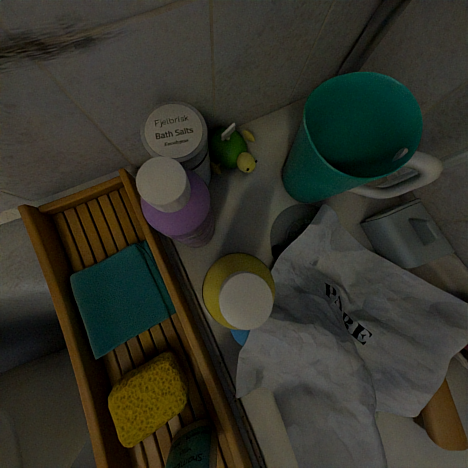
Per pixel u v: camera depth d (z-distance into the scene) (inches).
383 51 10.96
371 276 11.40
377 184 12.95
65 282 10.32
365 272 11.63
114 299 10.39
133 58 7.10
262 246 12.01
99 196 11.67
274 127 13.29
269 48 9.20
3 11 5.33
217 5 6.92
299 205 12.44
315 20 9.17
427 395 8.85
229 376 10.86
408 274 10.88
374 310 10.74
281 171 12.82
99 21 6.03
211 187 12.45
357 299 11.33
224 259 5.67
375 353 9.85
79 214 11.42
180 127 8.10
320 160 7.74
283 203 12.49
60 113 7.73
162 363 9.16
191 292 11.37
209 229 8.34
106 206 11.55
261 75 10.34
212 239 11.95
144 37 6.74
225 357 10.97
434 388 8.77
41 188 10.78
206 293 5.44
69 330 9.48
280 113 13.47
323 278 11.06
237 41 8.22
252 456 10.37
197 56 7.97
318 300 9.58
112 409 8.68
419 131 7.98
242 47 8.54
